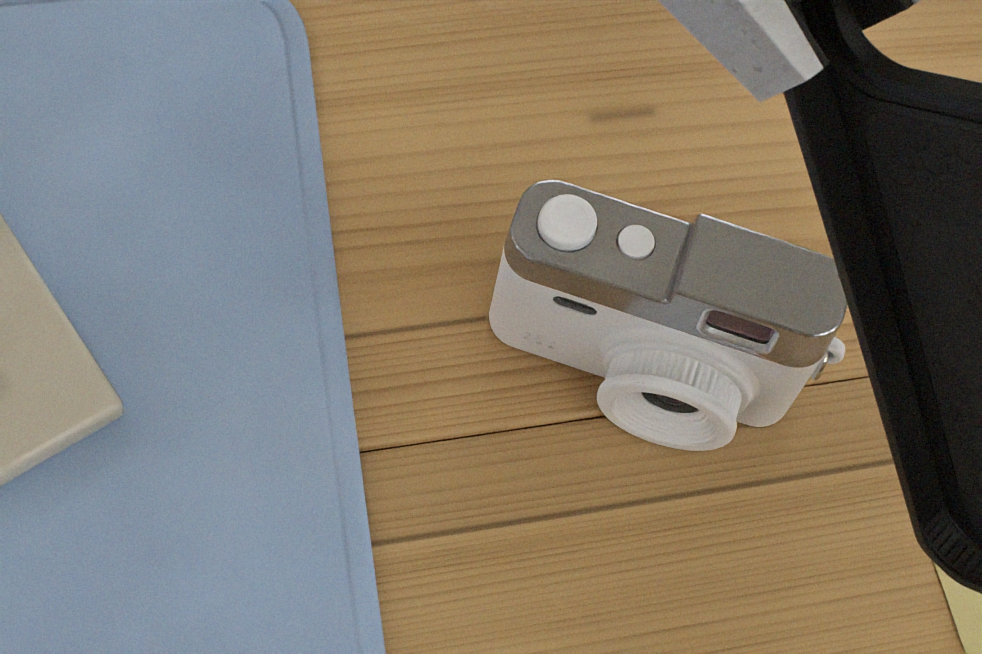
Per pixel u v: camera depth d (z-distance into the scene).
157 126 0.466
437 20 0.491
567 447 0.443
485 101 0.482
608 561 0.432
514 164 0.475
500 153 0.476
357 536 0.426
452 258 0.461
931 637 0.432
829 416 0.453
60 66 0.471
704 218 0.408
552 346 0.445
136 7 0.481
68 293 0.444
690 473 0.443
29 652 0.406
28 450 0.418
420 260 0.460
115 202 0.456
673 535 0.436
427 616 0.422
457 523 0.432
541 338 0.442
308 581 0.420
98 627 0.410
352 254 0.459
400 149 0.473
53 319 0.432
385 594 0.423
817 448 0.449
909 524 0.443
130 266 0.449
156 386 0.437
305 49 0.480
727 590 0.432
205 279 0.450
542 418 0.446
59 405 0.423
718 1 0.268
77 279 0.446
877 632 0.431
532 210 0.412
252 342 0.444
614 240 0.411
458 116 0.479
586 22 0.496
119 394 0.435
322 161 0.467
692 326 0.410
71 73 0.471
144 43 0.477
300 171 0.465
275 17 0.484
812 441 0.450
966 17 0.510
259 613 0.416
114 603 0.413
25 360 0.427
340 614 0.418
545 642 0.422
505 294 0.429
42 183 0.456
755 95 0.282
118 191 0.457
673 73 0.492
